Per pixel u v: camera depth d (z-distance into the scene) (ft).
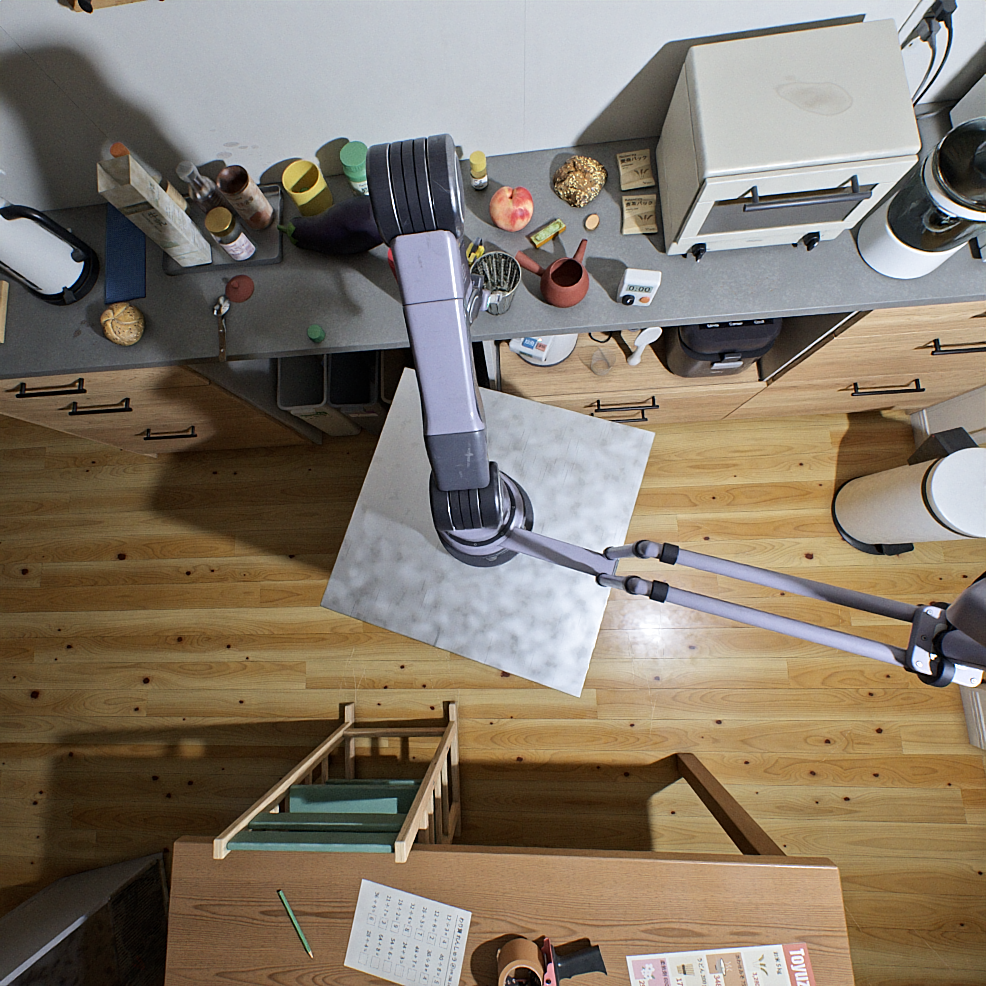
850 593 1.481
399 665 5.862
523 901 3.271
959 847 4.930
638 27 2.716
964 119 3.032
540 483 3.190
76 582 6.528
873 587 5.397
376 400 5.027
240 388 4.563
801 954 3.042
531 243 3.382
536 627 3.050
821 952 3.035
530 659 3.024
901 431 5.620
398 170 1.245
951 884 4.890
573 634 3.017
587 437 3.202
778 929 3.080
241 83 2.963
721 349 4.088
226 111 3.140
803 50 2.569
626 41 2.787
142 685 6.196
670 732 5.404
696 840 5.210
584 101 3.142
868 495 5.001
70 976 4.484
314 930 3.393
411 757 5.680
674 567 5.673
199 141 3.351
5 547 6.737
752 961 3.066
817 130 2.489
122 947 5.008
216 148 3.410
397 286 3.450
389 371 5.293
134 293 3.686
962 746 5.064
